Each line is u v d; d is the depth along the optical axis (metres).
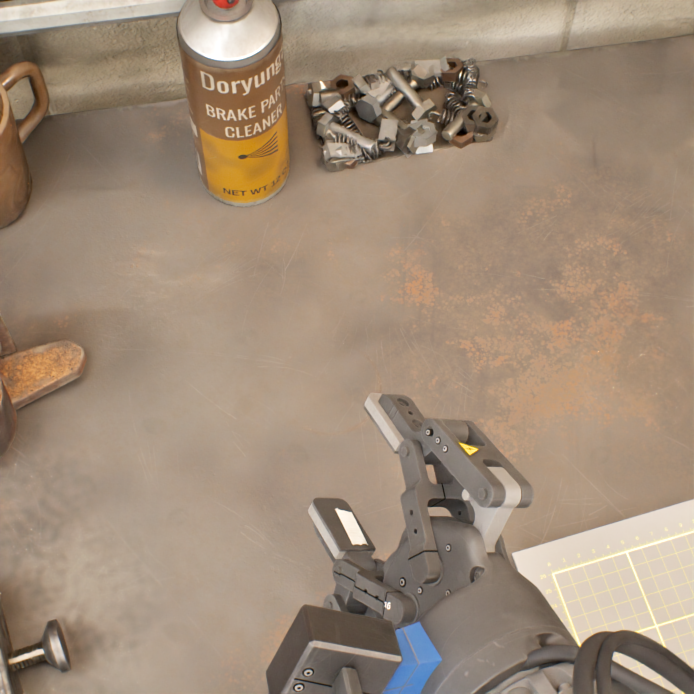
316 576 0.905
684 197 1.028
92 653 0.882
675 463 0.940
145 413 0.952
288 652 0.580
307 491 0.930
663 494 0.931
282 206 1.022
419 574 0.645
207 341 0.976
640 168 1.039
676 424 0.952
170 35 1.030
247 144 0.952
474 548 0.631
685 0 1.091
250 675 0.877
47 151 1.041
